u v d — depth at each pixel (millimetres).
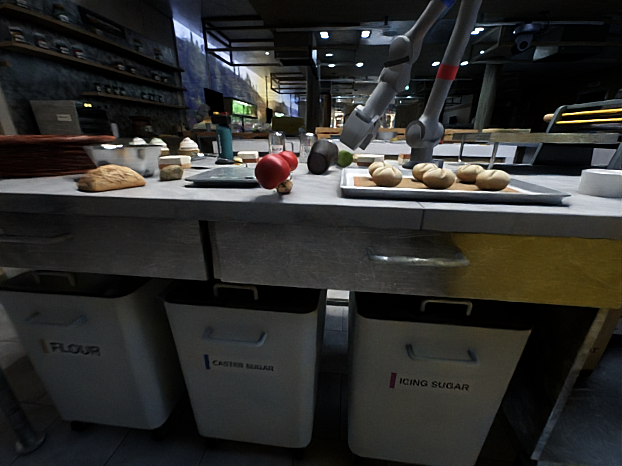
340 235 520
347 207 479
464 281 525
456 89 7809
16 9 2136
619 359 1058
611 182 547
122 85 3450
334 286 560
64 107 2379
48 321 774
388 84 862
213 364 763
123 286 1103
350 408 811
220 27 4290
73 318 759
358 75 7741
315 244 532
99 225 571
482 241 494
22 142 669
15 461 915
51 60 2622
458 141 2853
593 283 499
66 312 753
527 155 4720
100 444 971
